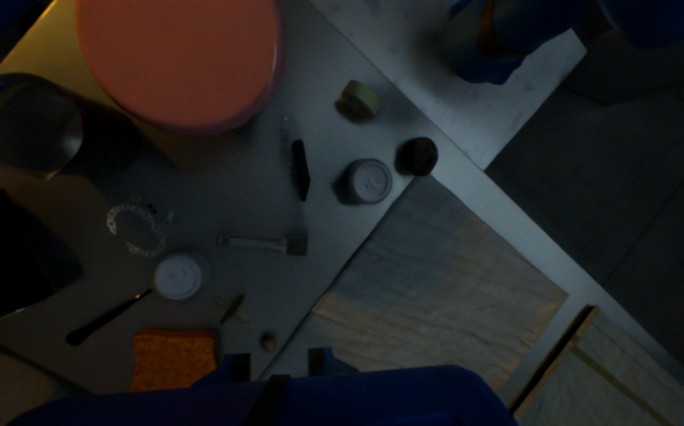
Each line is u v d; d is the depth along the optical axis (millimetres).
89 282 469
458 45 671
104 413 138
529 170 1550
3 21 223
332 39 492
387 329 565
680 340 1875
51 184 445
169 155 469
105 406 142
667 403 714
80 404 143
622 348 670
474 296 590
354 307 548
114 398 147
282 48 373
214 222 492
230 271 506
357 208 532
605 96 1499
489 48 607
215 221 492
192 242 490
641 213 1709
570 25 516
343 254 537
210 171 482
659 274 1784
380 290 553
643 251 1743
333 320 544
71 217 455
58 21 424
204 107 362
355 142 518
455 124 731
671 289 1814
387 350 570
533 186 1565
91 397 148
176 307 497
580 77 1398
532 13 498
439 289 574
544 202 1588
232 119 370
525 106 758
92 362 484
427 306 574
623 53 1169
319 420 138
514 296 606
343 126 511
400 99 523
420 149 498
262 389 156
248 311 519
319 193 517
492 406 149
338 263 537
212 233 493
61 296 465
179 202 479
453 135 733
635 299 1773
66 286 464
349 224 533
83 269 466
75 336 453
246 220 501
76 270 464
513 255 596
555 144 1560
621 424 696
